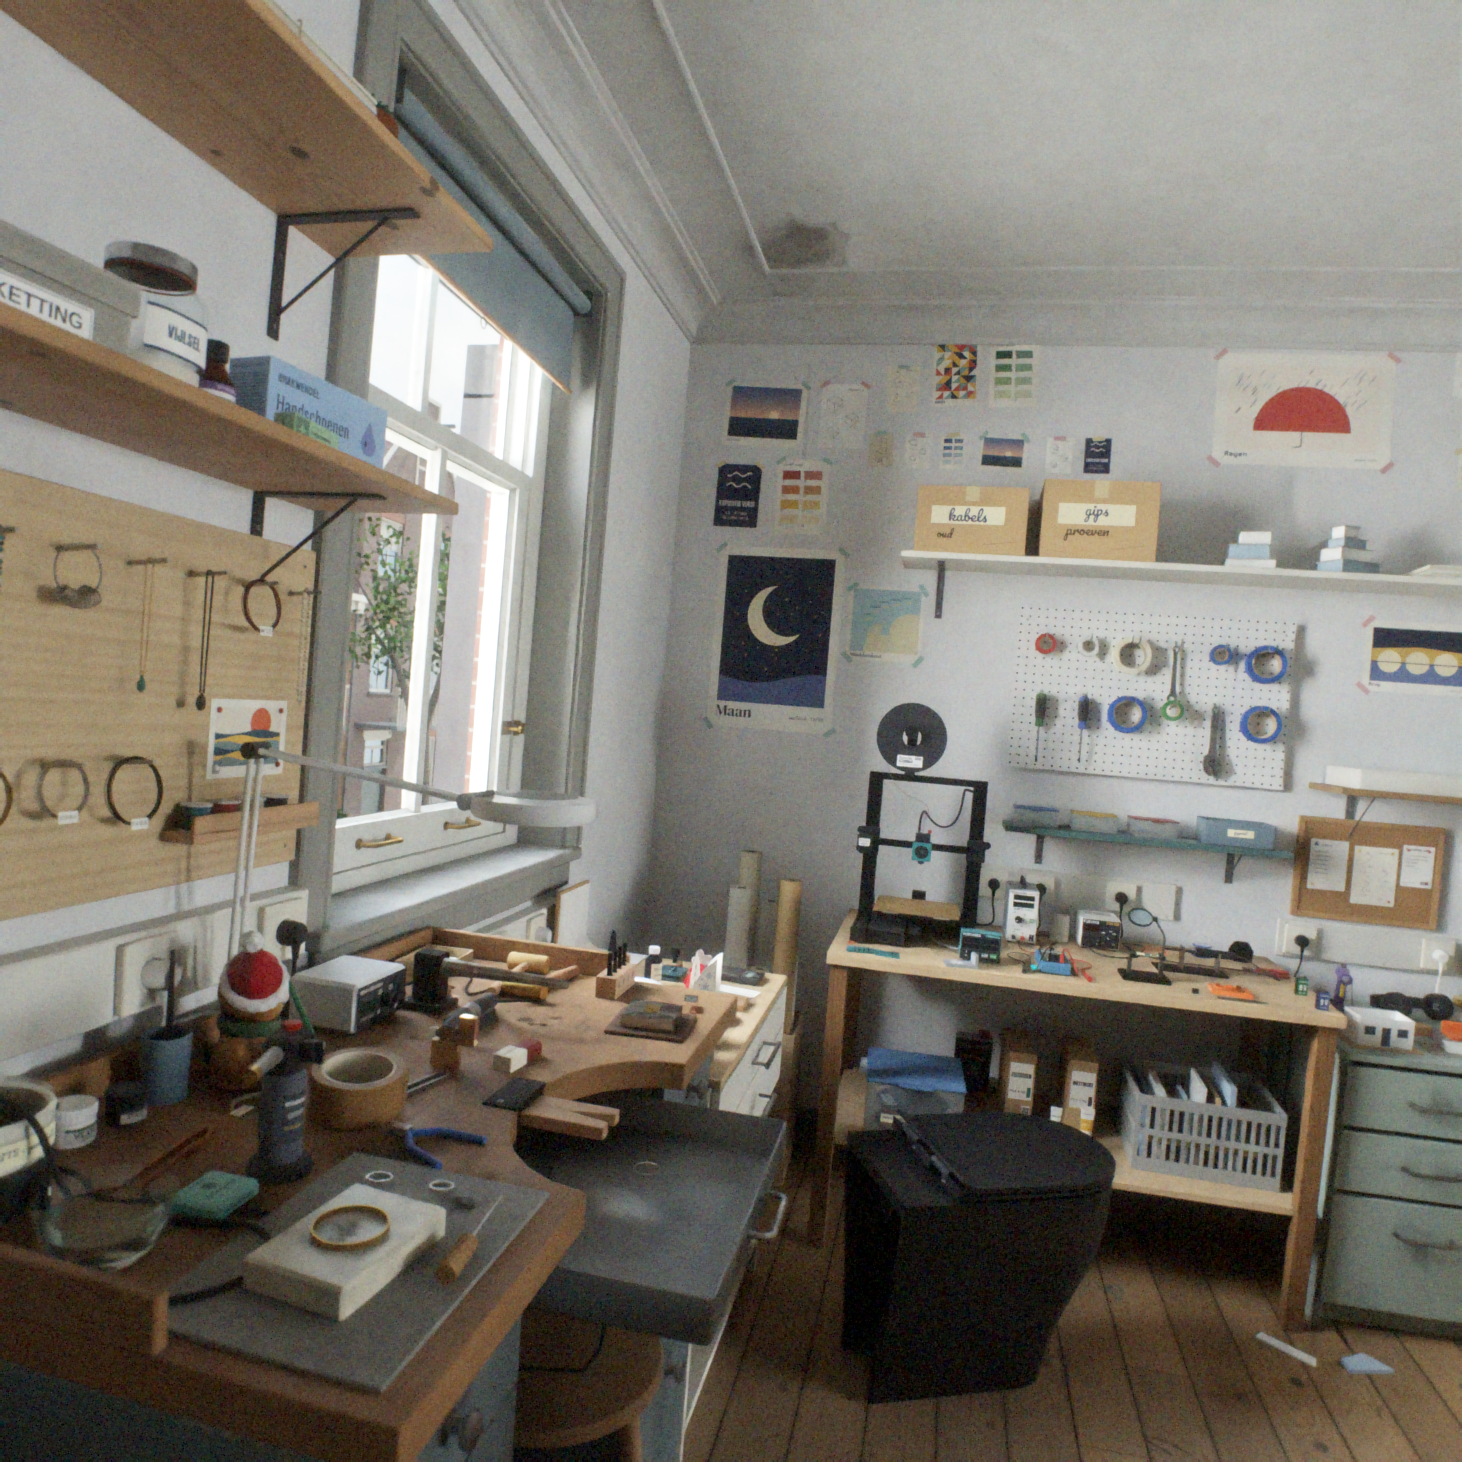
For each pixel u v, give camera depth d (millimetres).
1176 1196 2381
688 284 2974
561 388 2434
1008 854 3047
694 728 3264
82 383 841
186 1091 1103
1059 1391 2046
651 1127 1383
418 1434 659
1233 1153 2460
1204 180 2212
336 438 1165
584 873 2693
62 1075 1028
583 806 1132
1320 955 2838
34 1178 825
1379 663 2815
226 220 1215
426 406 2053
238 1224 844
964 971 2453
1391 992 2638
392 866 1952
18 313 712
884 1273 2058
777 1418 1910
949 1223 1908
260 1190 918
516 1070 1272
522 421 2447
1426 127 1931
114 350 850
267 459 1104
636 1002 1519
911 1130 2155
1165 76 1866
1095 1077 2662
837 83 1984
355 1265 760
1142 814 2961
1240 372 2896
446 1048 1253
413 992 1483
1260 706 2837
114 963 1094
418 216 1275
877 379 3132
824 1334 2191
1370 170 2102
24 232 757
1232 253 2537
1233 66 1816
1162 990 2390
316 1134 1044
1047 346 3018
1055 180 2274
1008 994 3047
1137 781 2964
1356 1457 1885
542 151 2066
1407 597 2801
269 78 992
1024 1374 2044
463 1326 747
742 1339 2152
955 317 3034
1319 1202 2380
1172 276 2700
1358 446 2825
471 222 1309
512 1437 933
